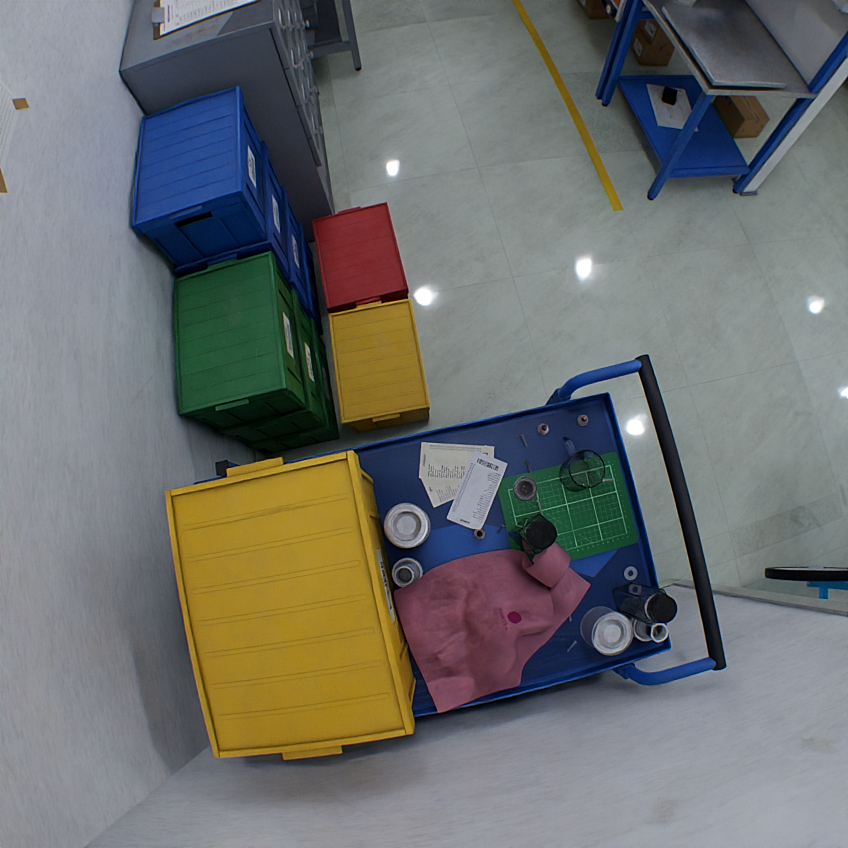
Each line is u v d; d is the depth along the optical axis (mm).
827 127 2221
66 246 794
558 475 904
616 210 2053
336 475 682
